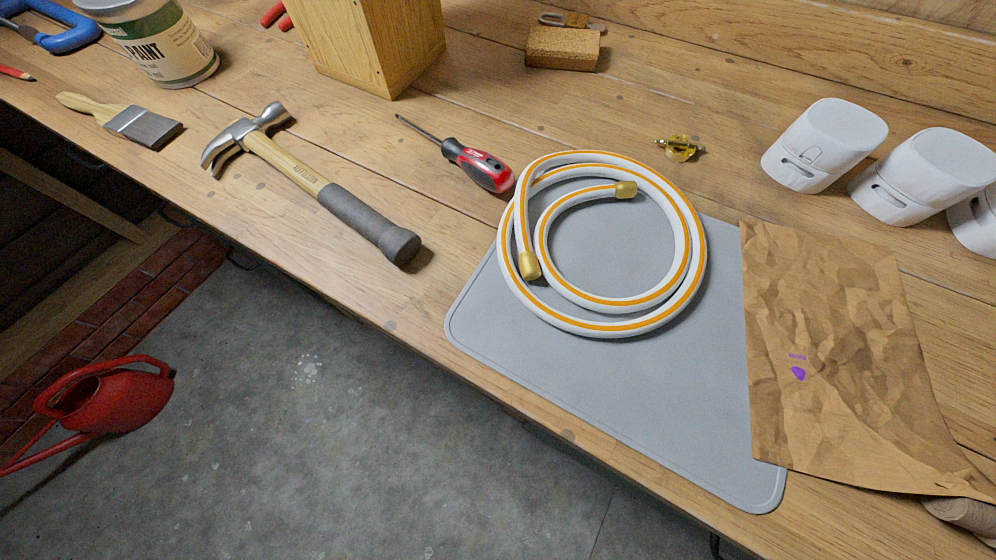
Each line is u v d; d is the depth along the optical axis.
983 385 0.296
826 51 0.463
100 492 1.047
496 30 0.560
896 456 0.264
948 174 0.319
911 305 0.331
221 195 0.411
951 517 0.235
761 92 0.477
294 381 1.188
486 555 0.959
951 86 0.430
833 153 0.348
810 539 0.250
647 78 0.496
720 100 0.471
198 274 1.343
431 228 0.383
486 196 0.402
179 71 0.488
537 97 0.482
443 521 0.997
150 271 1.187
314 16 0.426
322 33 0.443
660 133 0.444
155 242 1.162
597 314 0.330
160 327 1.289
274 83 0.508
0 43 0.572
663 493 0.265
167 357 1.236
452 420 1.121
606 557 0.952
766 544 0.249
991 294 0.334
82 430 0.996
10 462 0.924
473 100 0.481
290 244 0.377
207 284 1.369
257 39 0.563
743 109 0.462
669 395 0.295
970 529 0.234
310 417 1.133
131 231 1.090
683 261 0.338
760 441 0.276
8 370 0.981
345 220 0.366
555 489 1.027
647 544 0.963
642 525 0.983
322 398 1.160
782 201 0.390
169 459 1.085
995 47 0.390
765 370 0.302
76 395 1.031
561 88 0.490
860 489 0.263
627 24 0.555
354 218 0.359
